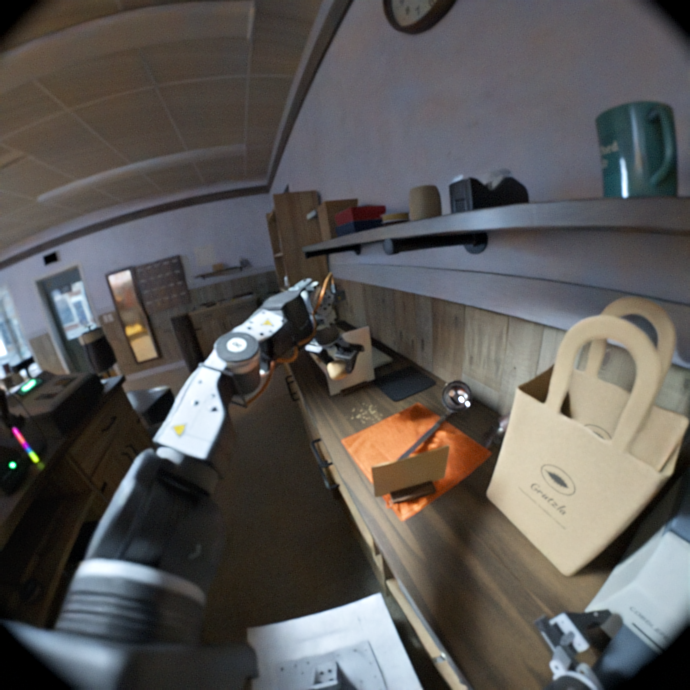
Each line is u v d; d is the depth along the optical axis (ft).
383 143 2.348
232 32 2.298
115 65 2.070
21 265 6.525
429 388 2.454
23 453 1.466
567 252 1.101
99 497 2.129
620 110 0.345
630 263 0.785
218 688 0.169
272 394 8.103
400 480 1.326
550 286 1.217
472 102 1.262
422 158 1.931
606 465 0.542
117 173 5.553
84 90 2.185
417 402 2.271
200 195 9.723
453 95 1.363
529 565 0.756
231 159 8.016
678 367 0.623
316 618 1.393
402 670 0.911
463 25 0.967
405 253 2.641
